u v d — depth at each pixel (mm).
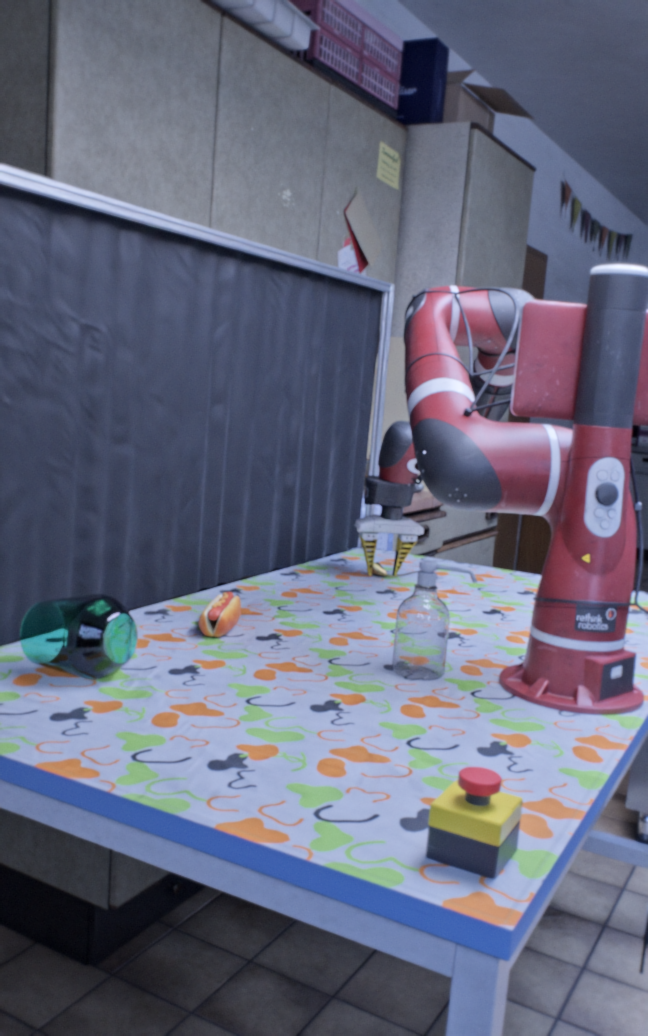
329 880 844
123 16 1866
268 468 2015
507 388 1799
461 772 875
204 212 2174
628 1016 1938
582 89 4377
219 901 2238
